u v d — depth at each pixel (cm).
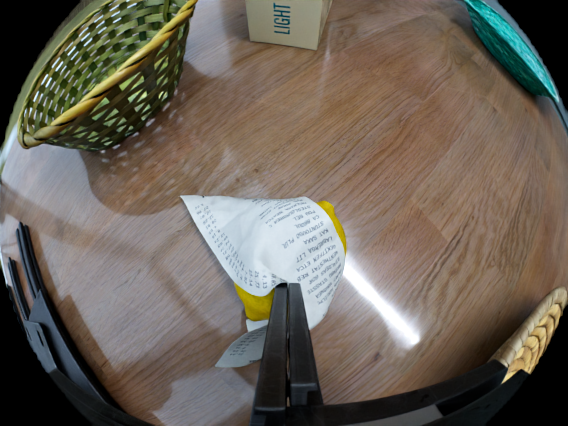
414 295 16.9
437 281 17.1
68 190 18.8
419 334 16.1
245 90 21.4
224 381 15.1
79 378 11.6
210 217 16.4
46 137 10.4
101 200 18.5
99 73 22.7
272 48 23.0
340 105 21.1
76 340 14.9
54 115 17.8
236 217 15.8
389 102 21.3
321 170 19.4
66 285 16.3
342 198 18.8
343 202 18.7
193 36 23.9
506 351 9.5
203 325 16.2
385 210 18.6
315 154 19.7
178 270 17.2
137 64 11.7
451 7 29.6
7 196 18.5
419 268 17.4
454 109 21.6
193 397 14.6
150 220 18.2
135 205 18.5
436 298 16.8
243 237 14.1
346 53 23.0
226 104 21.0
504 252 17.7
